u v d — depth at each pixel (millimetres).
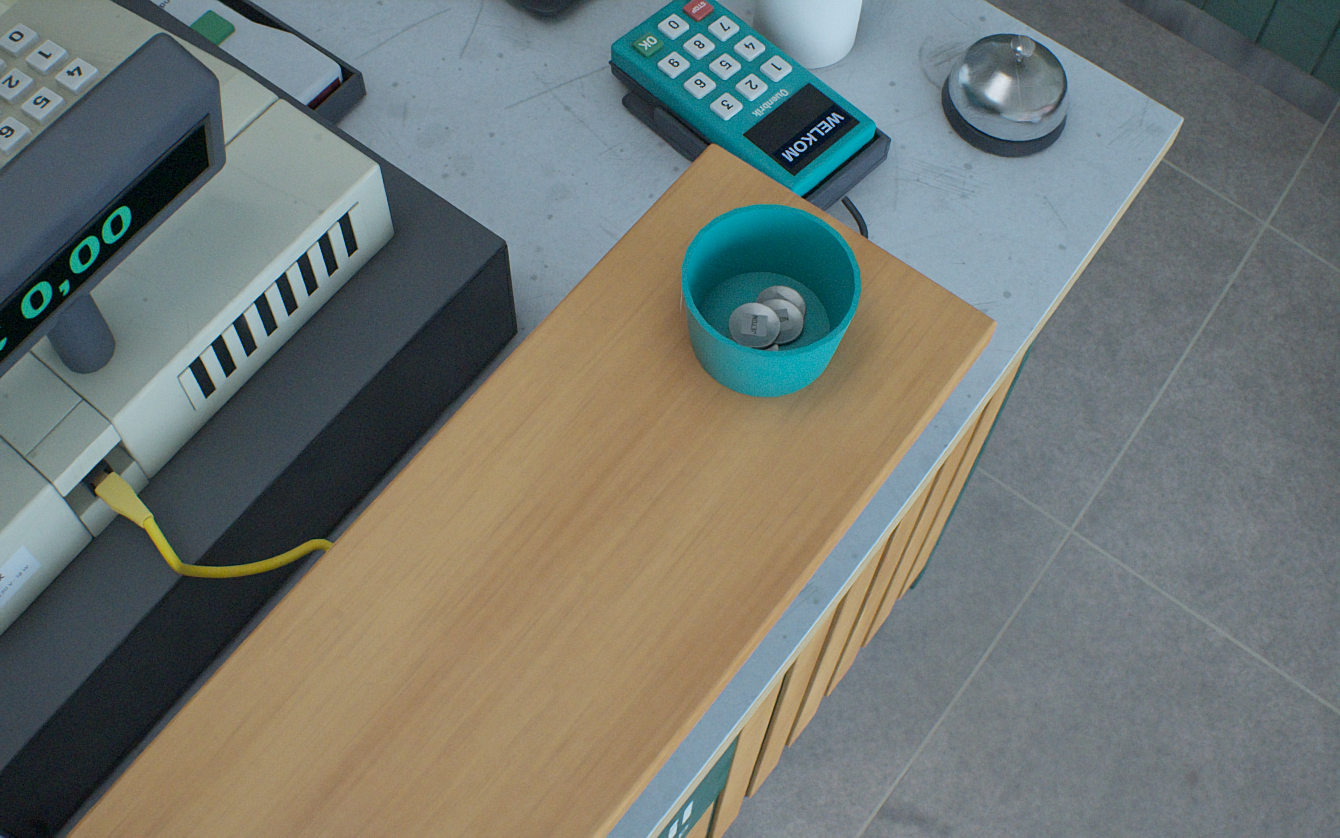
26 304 610
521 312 918
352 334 787
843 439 714
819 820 1673
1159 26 2272
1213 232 2083
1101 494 1880
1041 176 979
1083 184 977
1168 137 999
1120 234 2075
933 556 1834
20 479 669
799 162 926
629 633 665
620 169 972
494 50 1019
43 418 685
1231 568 1833
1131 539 1850
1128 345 1988
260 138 767
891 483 869
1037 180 977
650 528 690
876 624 1621
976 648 1778
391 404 812
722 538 688
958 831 1669
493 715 645
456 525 688
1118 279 2039
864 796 1688
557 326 740
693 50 964
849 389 727
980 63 967
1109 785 1696
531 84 1005
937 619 1795
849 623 1339
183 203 686
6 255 580
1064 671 1765
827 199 943
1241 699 1749
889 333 743
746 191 782
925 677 1759
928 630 1788
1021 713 1739
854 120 943
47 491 668
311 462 770
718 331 737
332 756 634
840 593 841
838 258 715
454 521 689
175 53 627
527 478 701
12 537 663
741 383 713
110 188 608
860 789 1692
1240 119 2187
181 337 708
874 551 864
